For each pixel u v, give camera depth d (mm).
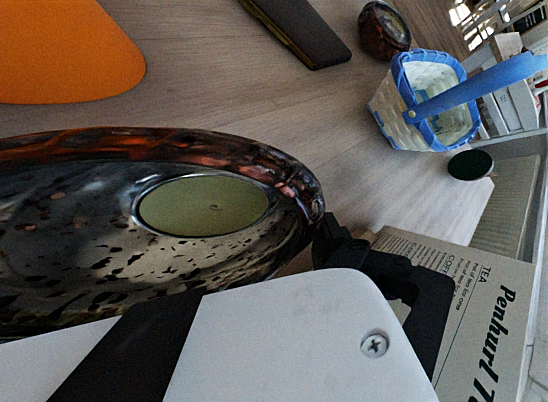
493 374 77
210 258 83
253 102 178
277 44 199
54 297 51
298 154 200
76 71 100
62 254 57
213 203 78
